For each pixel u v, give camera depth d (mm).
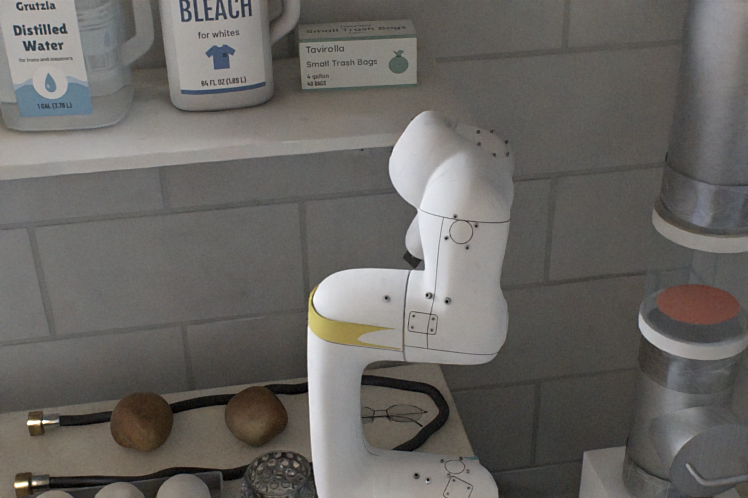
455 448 1389
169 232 1519
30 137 1181
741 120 883
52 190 1454
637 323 1757
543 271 1669
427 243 834
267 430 1363
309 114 1224
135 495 1232
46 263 1510
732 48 854
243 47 1207
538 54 1482
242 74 1223
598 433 1870
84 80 1163
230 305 1600
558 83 1506
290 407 1475
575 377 1797
